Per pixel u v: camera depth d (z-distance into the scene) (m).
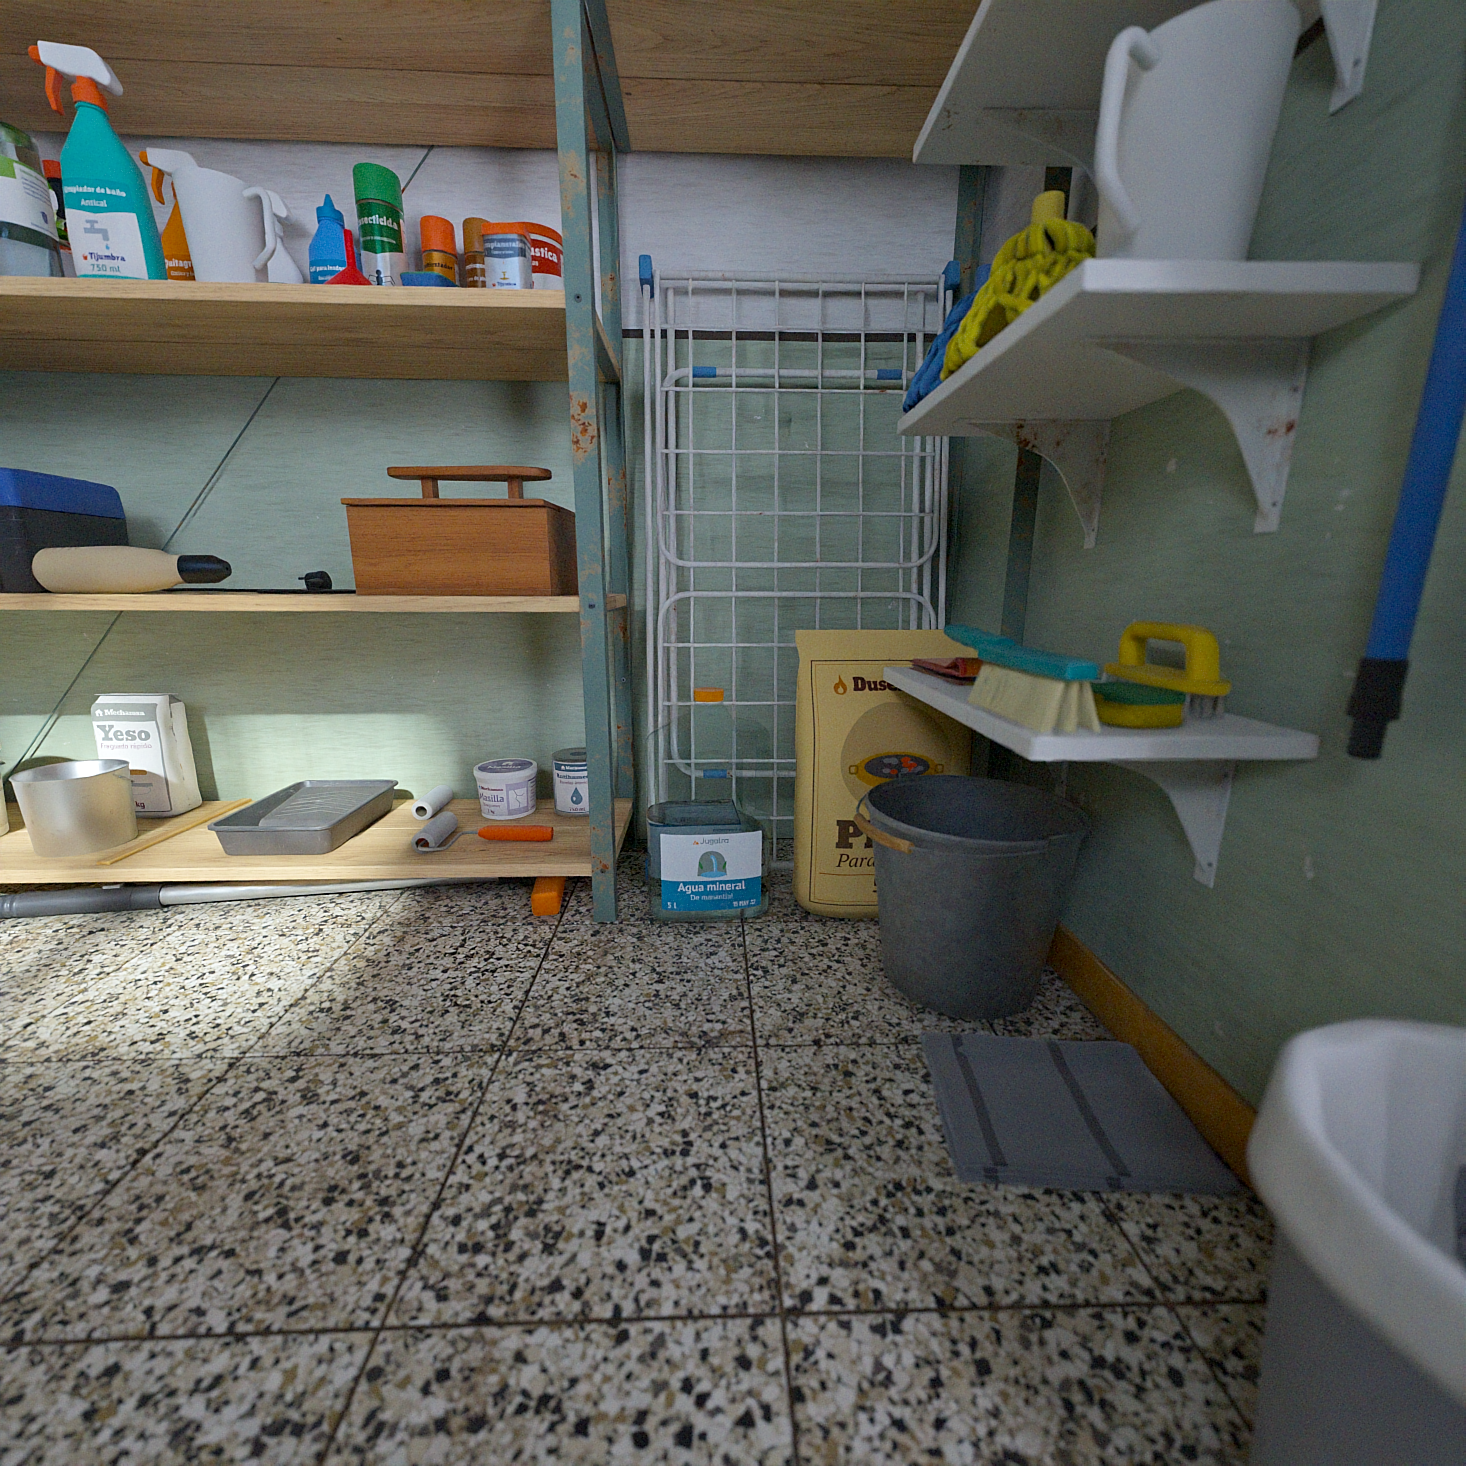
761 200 1.211
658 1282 0.543
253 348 1.085
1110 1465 0.434
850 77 1.001
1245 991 0.642
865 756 1.062
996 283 0.669
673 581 1.263
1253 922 0.633
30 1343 0.503
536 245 1.075
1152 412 0.772
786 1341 0.503
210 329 1.005
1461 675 0.459
